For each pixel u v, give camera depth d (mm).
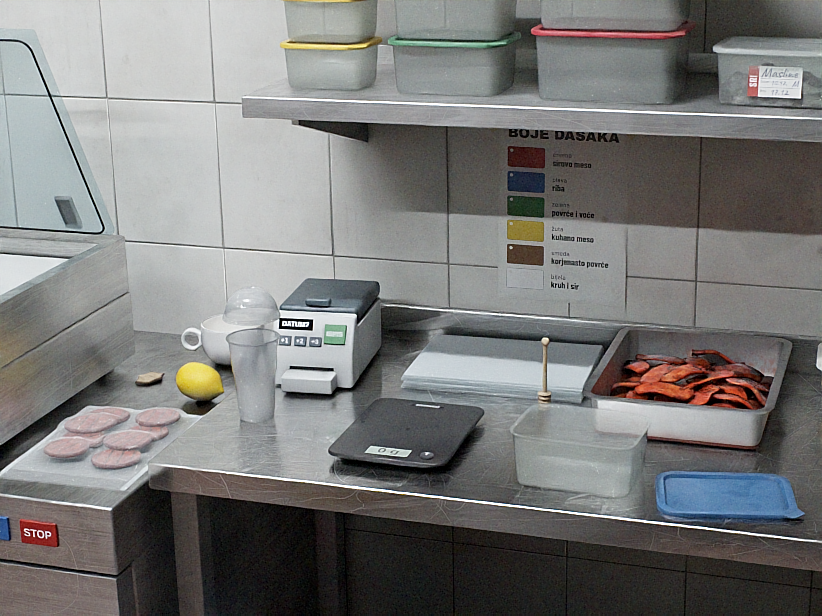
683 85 2259
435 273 2596
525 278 2546
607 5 2375
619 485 2050
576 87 2263
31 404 2318
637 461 2123
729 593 2600
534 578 2708
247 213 2672
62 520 2118
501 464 2124
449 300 2604
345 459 2152
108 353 2529
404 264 2609
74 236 2560
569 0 2391
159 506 2220
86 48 2676
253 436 2238
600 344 2521
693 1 2333
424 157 2541
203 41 2603
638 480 2064
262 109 2251
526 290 2551
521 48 2437
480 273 2570
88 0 2648
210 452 2186
